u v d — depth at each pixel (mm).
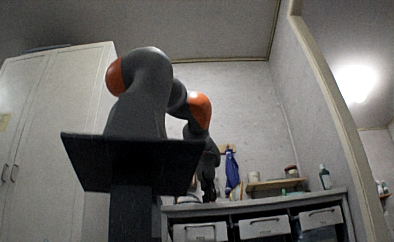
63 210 1196
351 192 1214
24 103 1590
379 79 2887
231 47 2513
